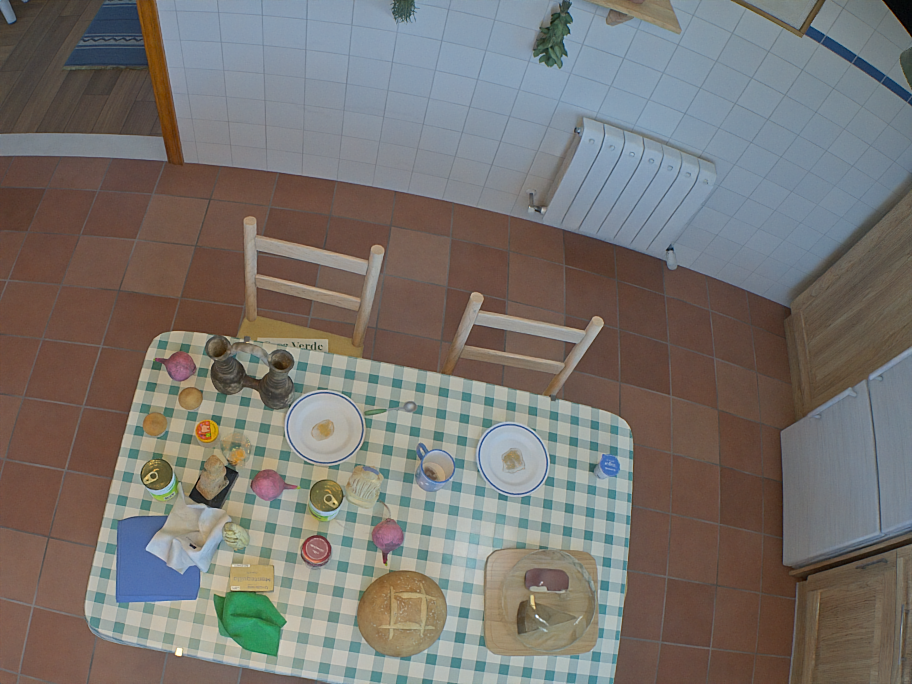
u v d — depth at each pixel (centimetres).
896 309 173.2
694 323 266.1
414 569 166.4
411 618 153.2
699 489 247.8
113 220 278.0
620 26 162.7
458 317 265.2
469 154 247.2
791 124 168.5
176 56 221.0
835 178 180.8
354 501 168.2
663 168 205.8
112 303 267.8
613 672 159.3
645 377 259.4
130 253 273.5
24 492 249.5
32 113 296.9
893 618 163.5
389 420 175.5
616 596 164.0
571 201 240.3
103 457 252.4
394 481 171.7
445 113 228.1
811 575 220.3
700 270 271.3
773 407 256.7
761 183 203.9
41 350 263.3
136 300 267.9
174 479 164.2
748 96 166.9
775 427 254.3
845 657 187.1
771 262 245.4
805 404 239.5
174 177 283.2
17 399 258.4
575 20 167.2
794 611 234.5
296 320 264.9
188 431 175.1
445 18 182.8
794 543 228.5
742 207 221.5
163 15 200.4
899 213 163.5
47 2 323.6
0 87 303.6
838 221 201.1
